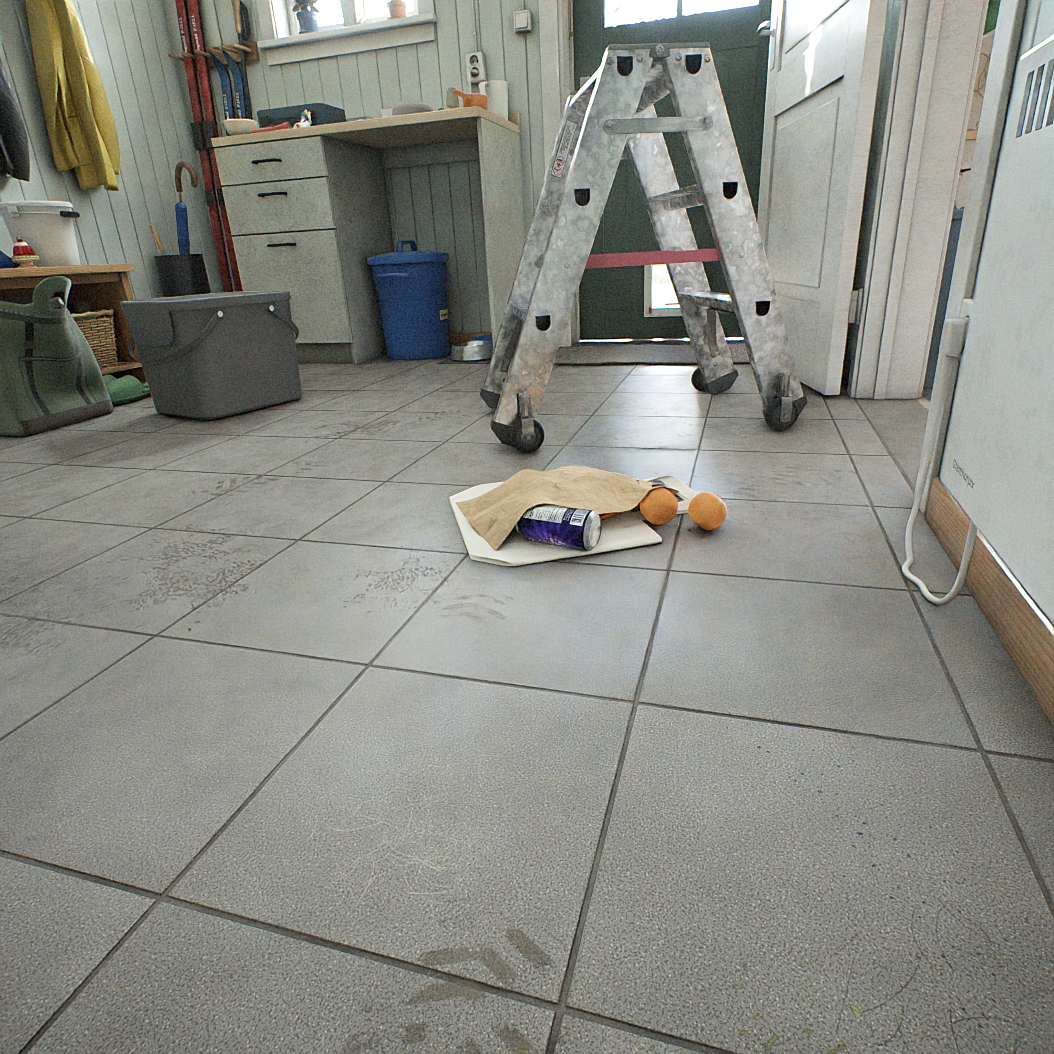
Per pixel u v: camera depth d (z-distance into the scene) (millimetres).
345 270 2784
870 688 670
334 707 685
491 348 2821
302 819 550
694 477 1292
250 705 696
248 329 2004
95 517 1256
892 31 1655
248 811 561
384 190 3039
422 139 2796
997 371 592
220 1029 402
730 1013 396
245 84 2986
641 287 3033
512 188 2758
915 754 583
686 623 801
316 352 3002
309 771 601
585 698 678
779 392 1534
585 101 1551
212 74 3091
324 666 756
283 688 721
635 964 425
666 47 1284
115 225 2871
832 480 1237
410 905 472
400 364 2842
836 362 1809
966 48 1499
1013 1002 394
